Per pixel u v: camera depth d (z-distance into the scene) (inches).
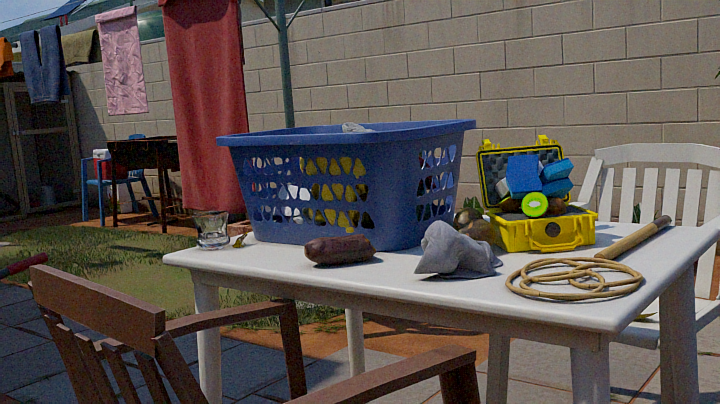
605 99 168.28
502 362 78.65
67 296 35.83
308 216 69.35
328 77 221.67
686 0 153.59
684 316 59.73
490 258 53.12
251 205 67.78
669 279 47.11
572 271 47.78
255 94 243.76
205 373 66.93
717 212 78.18
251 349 119.32
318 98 225.70
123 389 34.91
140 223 265.54
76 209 319.87
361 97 214.65
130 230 249.39
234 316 53.85
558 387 95.56
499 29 182.48
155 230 247.35
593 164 88.89
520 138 183.84
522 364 104.37
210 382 67.08
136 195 299.90
